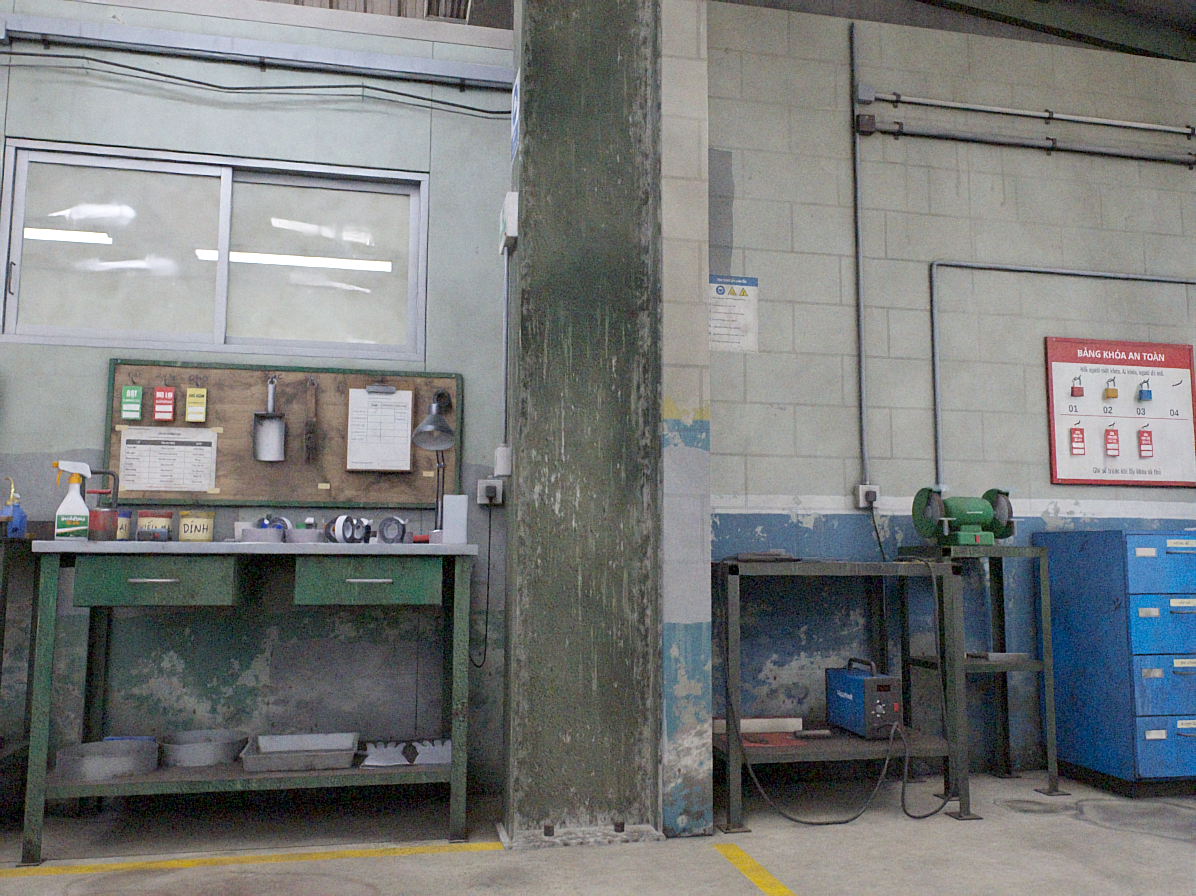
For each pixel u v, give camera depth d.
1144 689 3.330
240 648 3.223
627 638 2.984
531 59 3.115
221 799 3.163
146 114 3.339
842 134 3.888
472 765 3.337
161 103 3.353
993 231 3.986
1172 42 4.379
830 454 3.733
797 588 3.649
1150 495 4.009
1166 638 3.369
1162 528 4.005
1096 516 3.946
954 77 4.024
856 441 3.761
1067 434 3.942
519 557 2.941
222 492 3.247
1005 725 3.694
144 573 2.688
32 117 3.261
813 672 3.627
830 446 3.736
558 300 3.051
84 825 2.932
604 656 2.963
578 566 2.976
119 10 3.357
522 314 3.022
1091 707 3.518
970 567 3.806
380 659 3.311
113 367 3.214
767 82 3.843
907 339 3.853
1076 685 3.598
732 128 3.791
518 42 3.077
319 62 3.443
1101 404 3.989
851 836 2.862
